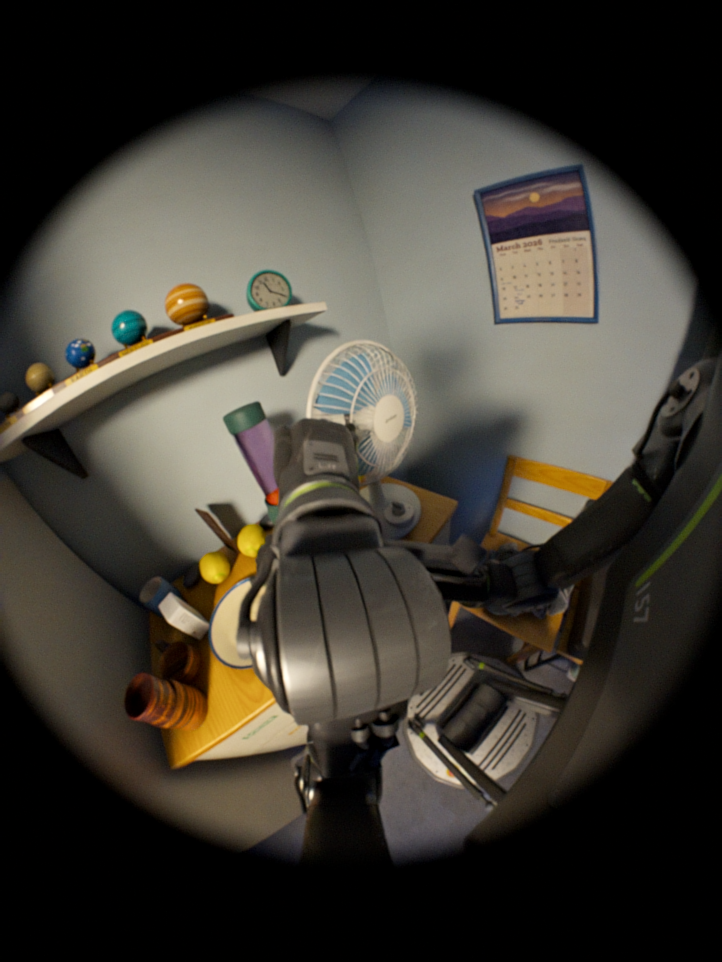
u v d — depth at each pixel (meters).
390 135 0.262
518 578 0.244
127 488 0.378
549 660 0.471
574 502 0.584
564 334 0.392
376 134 0.273
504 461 0.754
